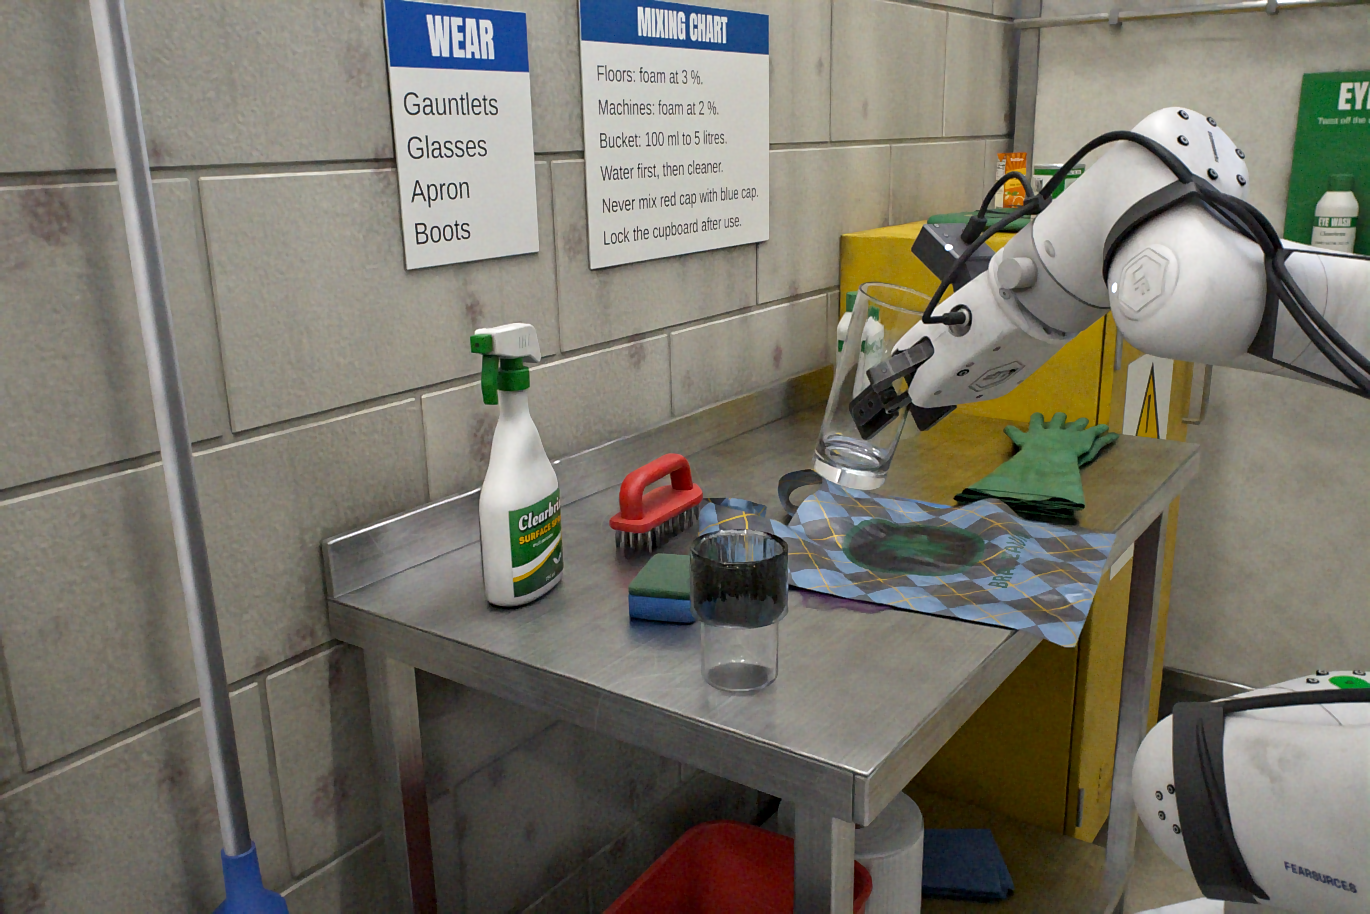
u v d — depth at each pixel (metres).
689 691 0.934
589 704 0.959
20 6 0.842
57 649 0.934
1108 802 2.102
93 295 0.916
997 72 2.370
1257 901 0.571
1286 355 0.629
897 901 1.534
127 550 0.970
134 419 0.959
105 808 0.988
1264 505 2.331
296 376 1.083
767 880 1.466
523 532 1.089
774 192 1.729
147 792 1.018
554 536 1.139
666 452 1.568
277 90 1.024
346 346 1.125
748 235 1.681
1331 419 2.223
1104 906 1.700
